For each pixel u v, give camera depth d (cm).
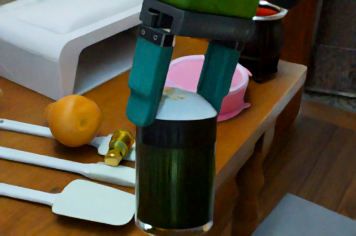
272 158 199.4
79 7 79.9
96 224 55.3
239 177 99.0
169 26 41.7
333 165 196.2
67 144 64.3
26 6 85.8
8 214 56.4
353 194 181.6
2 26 79.8
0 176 62.1
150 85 41.2
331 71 235.9
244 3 43.4
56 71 74.7
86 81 82.8
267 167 194.4
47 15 78.4
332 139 211.6
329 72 236.4
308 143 208.8
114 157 61.3
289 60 189.0
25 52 77.4
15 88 81.3
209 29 41.8
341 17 222.4
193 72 77.8
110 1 82.9
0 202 58.1
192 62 80.8
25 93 80.0
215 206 160.5
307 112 230.1
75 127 63.0
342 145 207.9
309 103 237.1
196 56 81.2
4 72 83.4
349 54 246.8
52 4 82.2
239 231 104.7
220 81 47.5
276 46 81.6
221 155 66.6
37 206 57.6
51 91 77.6
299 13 182.9
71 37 74.5
